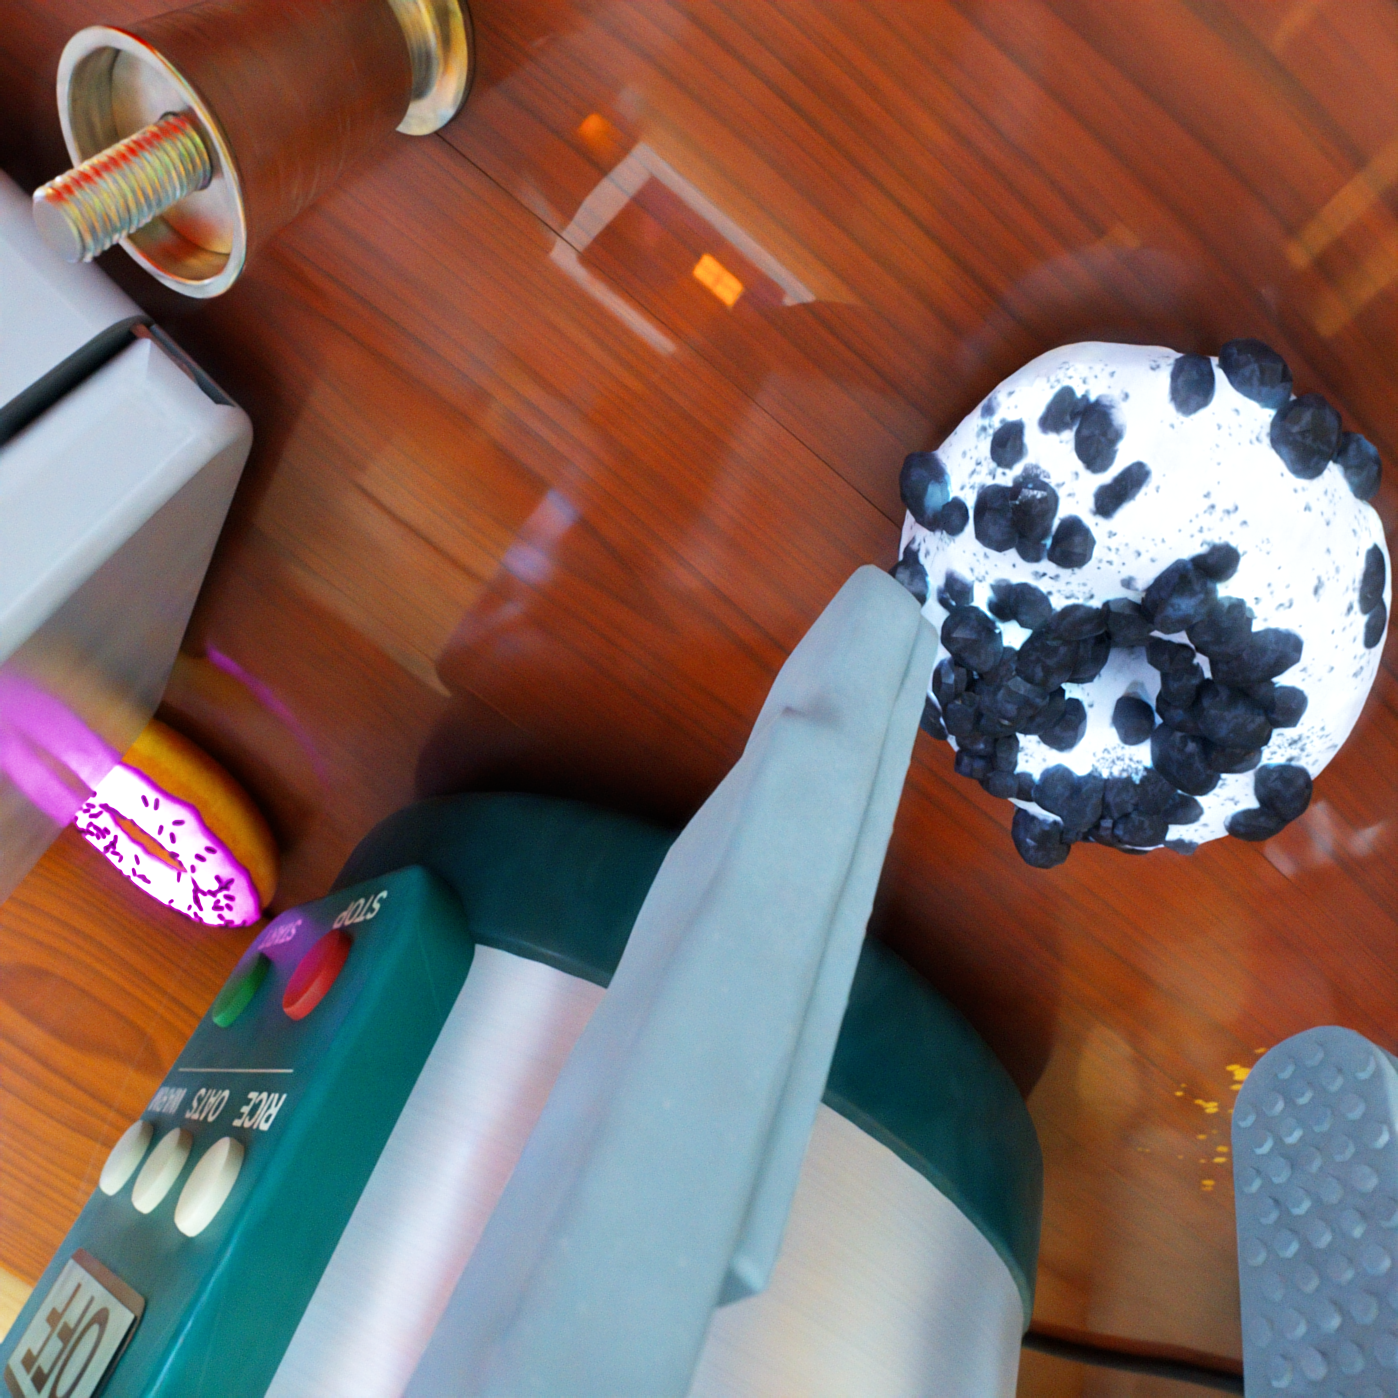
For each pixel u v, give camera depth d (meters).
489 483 0.196
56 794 0.245
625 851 0.217
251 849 0.345
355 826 0.338
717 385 0.160
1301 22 0.098
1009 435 0.120
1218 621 0.115
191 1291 0.154
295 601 0.254
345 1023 0.183
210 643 0.289
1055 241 0.124
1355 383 0.120
